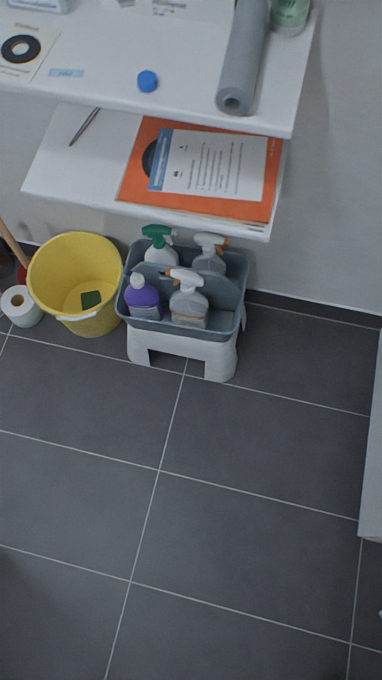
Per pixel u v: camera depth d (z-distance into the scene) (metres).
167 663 1.303
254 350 1.617
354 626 1.322
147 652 1.314
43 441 1.529
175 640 1.322
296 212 1.188
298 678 1.283
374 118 0.890
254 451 1.498
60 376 1.604
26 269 1.640
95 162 0.968
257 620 1.333
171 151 0.948
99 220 1.441
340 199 1.108
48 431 1.539
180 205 0.903
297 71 0.690
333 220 1.182
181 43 0.717
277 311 1.666
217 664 1.299
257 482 1.465
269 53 0.705
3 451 1.520
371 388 1.559
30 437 1.535
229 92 0.628
